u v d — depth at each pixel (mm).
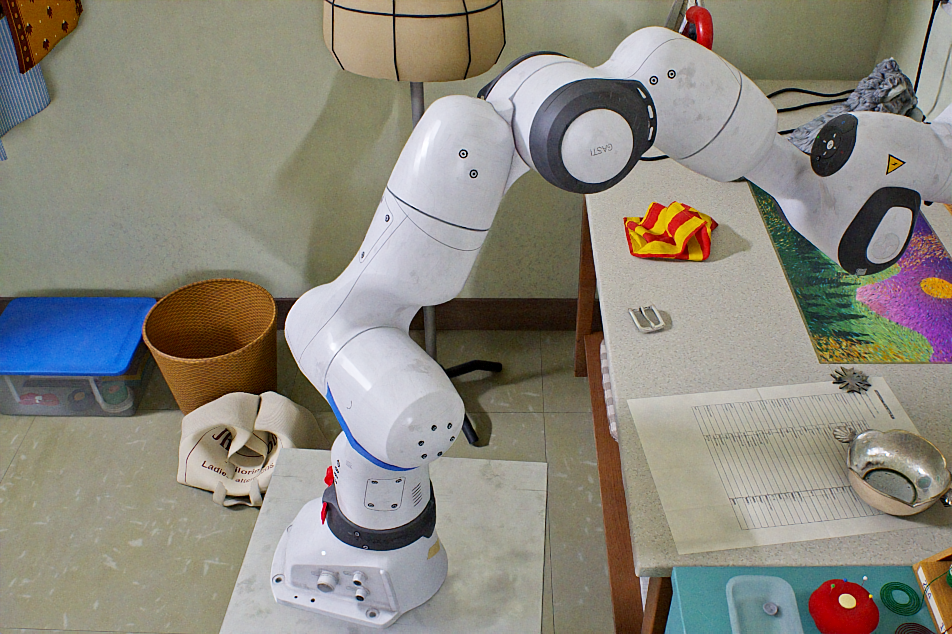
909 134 981
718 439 1105
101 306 2291
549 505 1994
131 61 2022
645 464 1076
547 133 825
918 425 1117
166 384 2309
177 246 2325
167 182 2211
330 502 1106
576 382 2296
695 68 885
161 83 2053
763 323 1274
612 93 826
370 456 947
